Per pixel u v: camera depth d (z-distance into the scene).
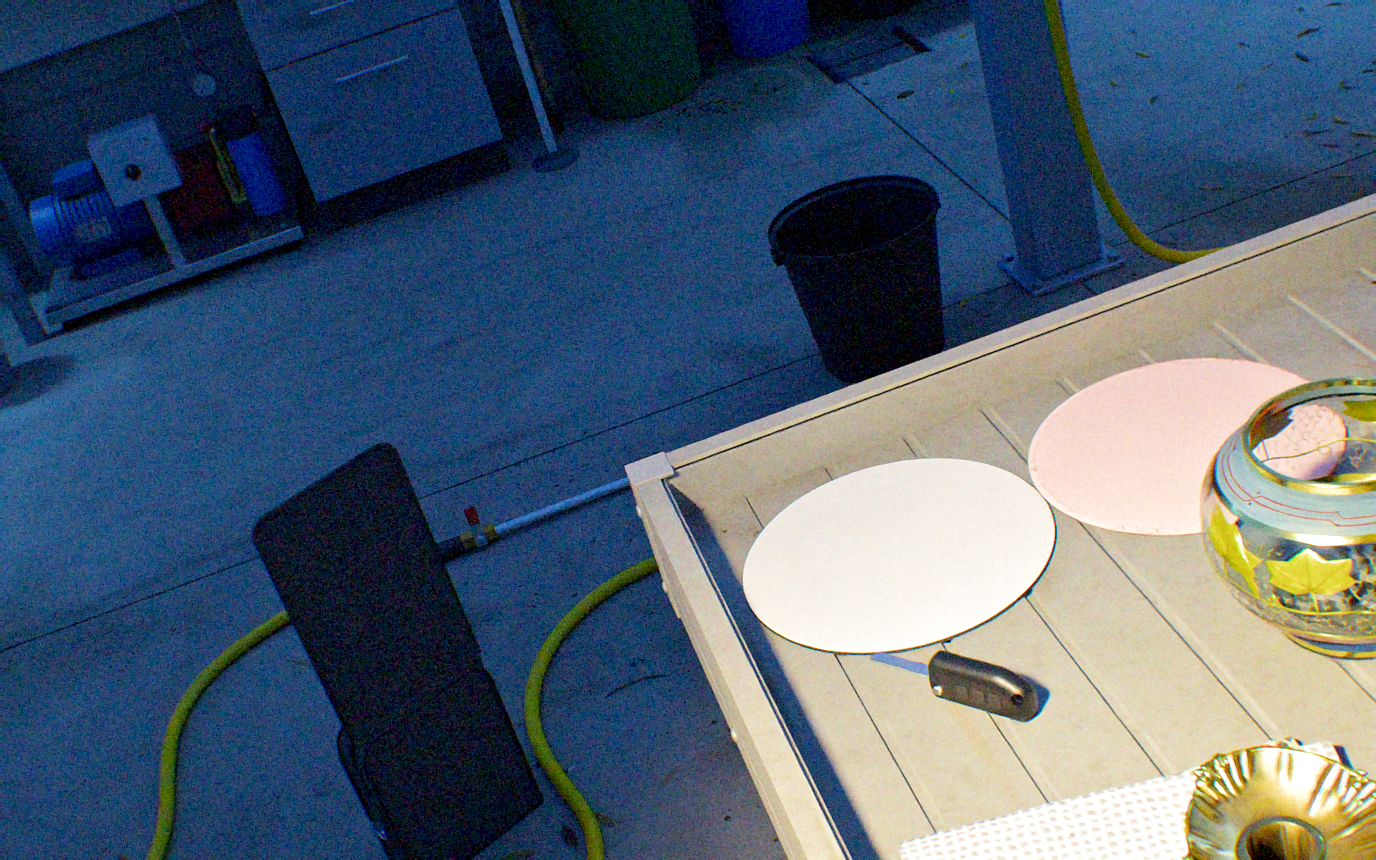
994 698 1.045
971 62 4.024
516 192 4.063
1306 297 1.364
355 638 1.995
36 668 2.837
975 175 3.505
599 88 4.257
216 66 4.333
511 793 2.207
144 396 3.634
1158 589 1.115
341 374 3.478
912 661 1.095
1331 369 1.272
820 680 1.125
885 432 1.339
